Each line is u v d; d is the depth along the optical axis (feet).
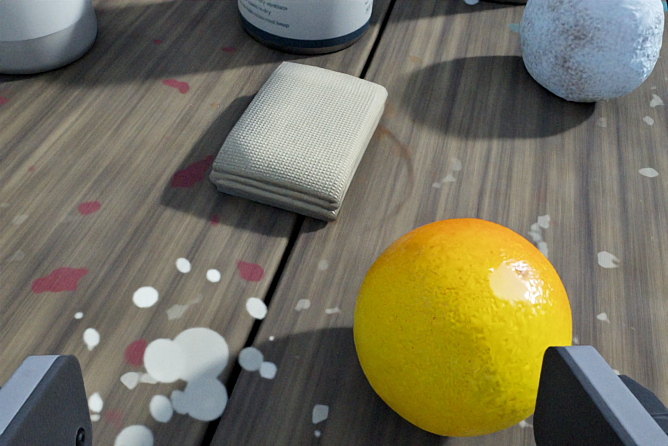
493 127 1.129
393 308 0.596
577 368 0.306
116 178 0.972
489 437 0.733
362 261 0.897
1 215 0.904
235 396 0.744
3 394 0.284
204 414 0.724
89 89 1.116
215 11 1.326
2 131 1.024
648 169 1.083
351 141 0.959
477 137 1.107
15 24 1.038
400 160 1.050
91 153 1.005
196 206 0.945
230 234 0.913
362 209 0.967
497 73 1.248
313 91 1.036
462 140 1.098
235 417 0.726
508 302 0.565
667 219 1.002
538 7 1.135
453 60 1.268
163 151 1.021
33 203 0.924
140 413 0.721
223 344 0.789
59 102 1.085
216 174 0.933
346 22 1.209
